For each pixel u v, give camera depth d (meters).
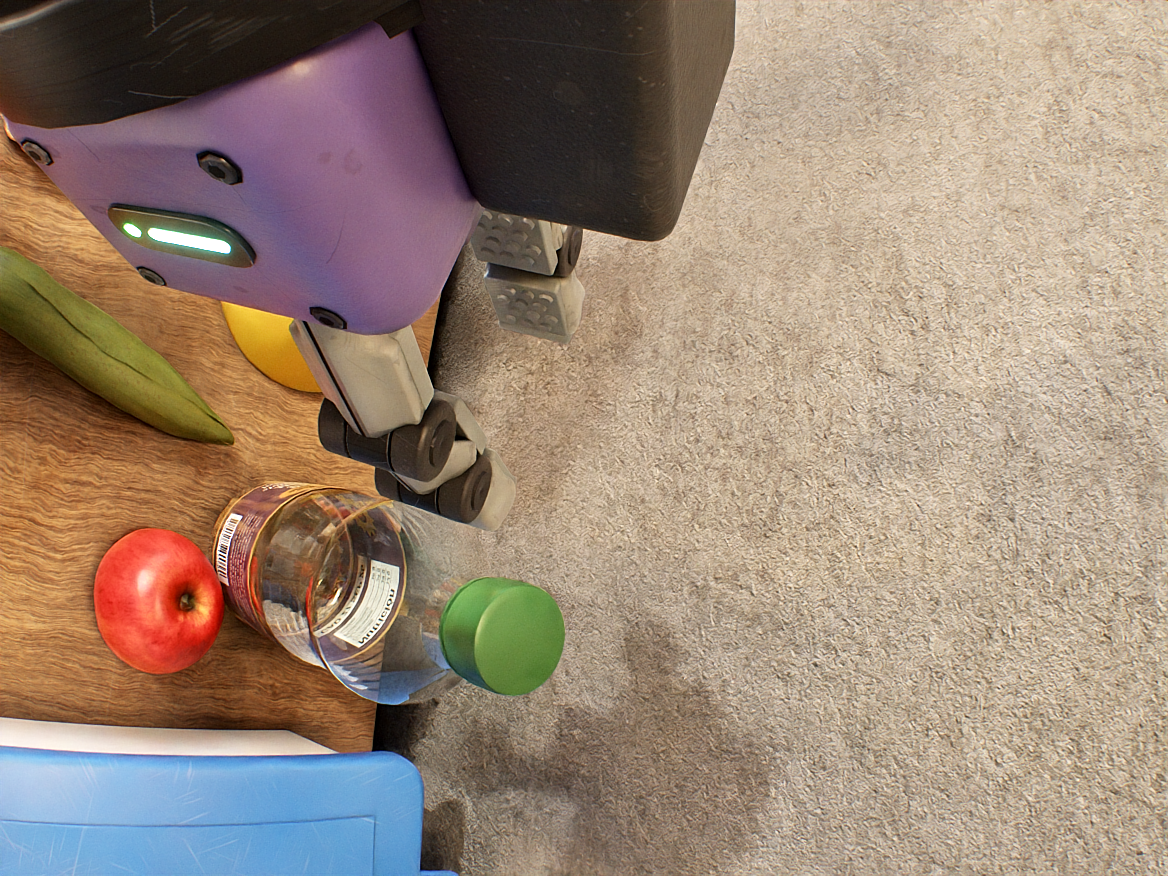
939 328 0.263
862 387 0.284
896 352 0.275
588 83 0.058
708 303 0.350
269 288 0.075
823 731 0.266
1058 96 0.234
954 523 0.246
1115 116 0.216
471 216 0.082
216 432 0.378
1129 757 0.182
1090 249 0.222
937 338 0.263
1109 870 0.175
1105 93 0.219
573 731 0.359
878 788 0.244
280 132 0.052
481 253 0.159
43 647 0.328
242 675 0.402
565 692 0.369
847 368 0.290
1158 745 0.176
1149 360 0.202
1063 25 0.233
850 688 0.262
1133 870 0.169
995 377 0.244
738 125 0.355
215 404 0.396
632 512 0.360
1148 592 0.190
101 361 0.324
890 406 0.273
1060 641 0.209
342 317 0.076
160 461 0.376
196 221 0.064
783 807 0.270
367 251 0.067
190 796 0.275
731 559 0.314
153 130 0.053
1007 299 0.244
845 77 0.311
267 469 0.416
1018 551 0.227
